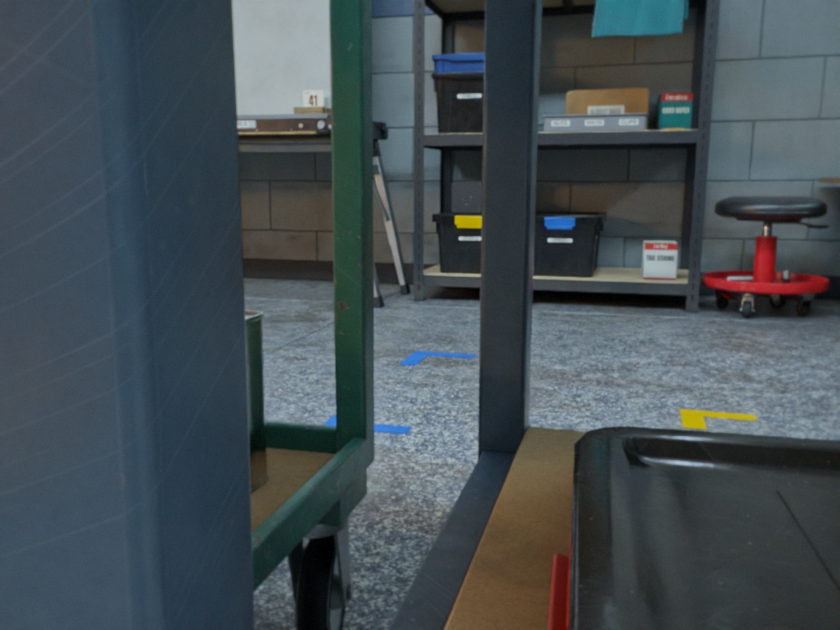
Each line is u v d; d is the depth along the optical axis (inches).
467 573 16.44
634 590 12.43
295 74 123.65
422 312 103.98
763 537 15.14
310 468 25.57
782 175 115.93
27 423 5.23
